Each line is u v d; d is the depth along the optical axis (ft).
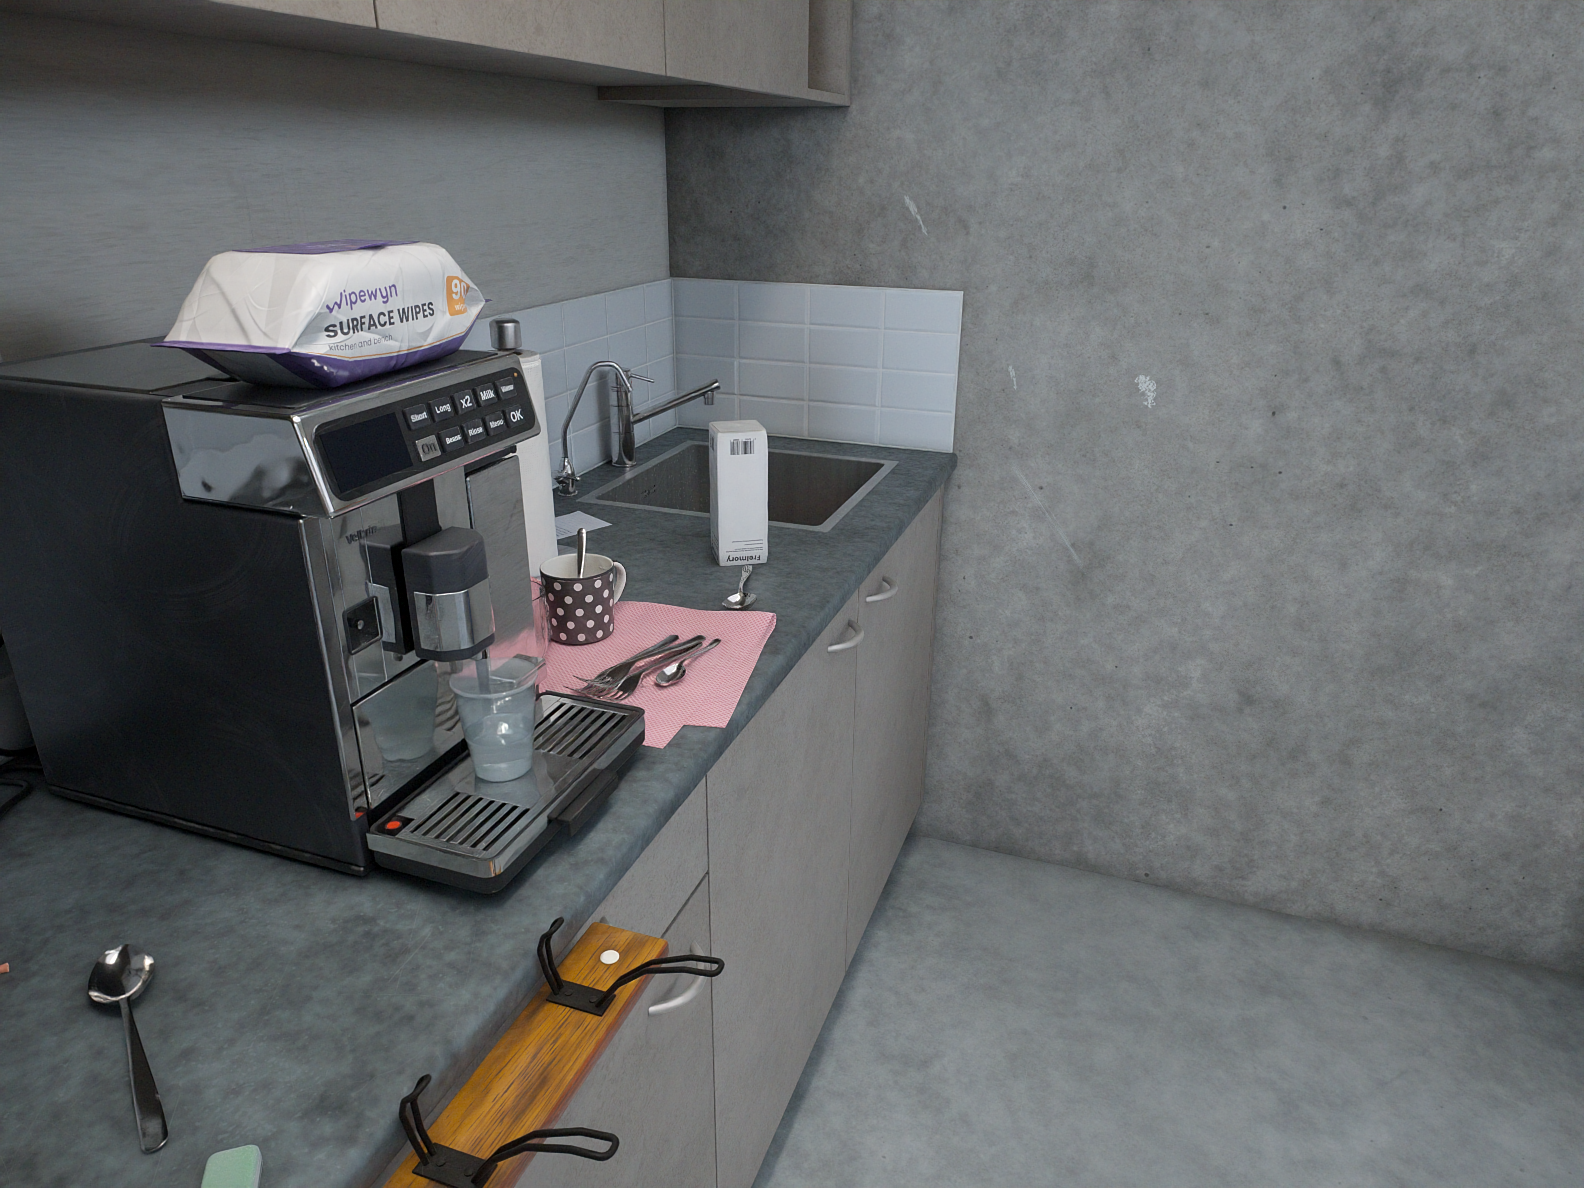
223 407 2.304
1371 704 6.467
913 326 6.563
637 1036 3.331
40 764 3.188
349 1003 2.332
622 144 6.213
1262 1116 5.627
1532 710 6.168
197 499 2.422
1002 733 7.393
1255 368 6.015
